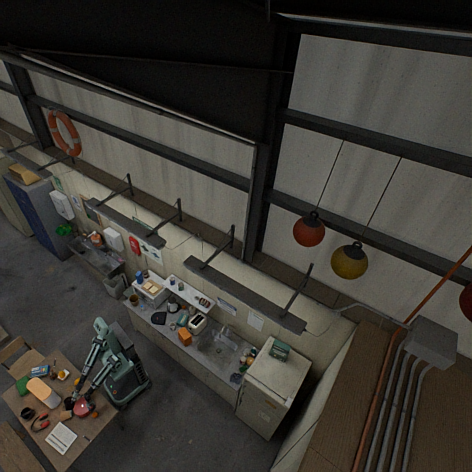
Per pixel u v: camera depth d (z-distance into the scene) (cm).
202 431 390.5
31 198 494.0
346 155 202.9
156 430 389.0
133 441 378.6
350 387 203.5
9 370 395.8
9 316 505.8
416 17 114.0
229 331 405.4
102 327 306.0
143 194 381.0
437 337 196.2
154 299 411.3
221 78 142.0
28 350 417.7
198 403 416.3
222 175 267.0
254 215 258.1
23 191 491.6
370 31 145.9
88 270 591.2
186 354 397.6
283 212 265.2
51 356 384.4
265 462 368.0
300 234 209.1
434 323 204.3
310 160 221.2
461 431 185.9
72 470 319.5
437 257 198.5
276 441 385.4
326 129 186.0
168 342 416.7
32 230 611.8
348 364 215.8
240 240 323.7
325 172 219.5
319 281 285.8
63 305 527.4
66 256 607.5
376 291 250.4
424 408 195.1
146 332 457.7
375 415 190.7
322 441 178.8
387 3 117.2
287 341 335.2
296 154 225.3
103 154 397.7
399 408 194.5
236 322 383.6
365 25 156.7
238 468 362.3
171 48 109.9
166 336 395.8
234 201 295.0
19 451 329.9
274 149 232.5
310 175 228.6
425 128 166.6
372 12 121.0
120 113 325.9
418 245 207.1
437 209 186.7
